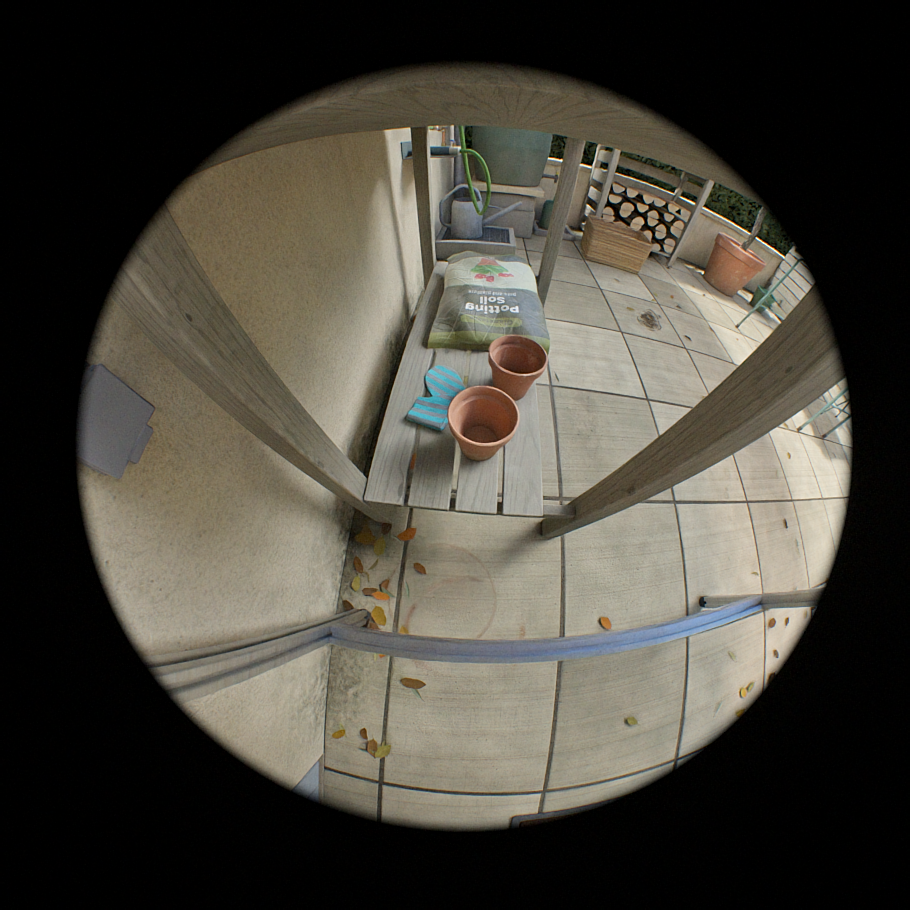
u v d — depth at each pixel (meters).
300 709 0.328
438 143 0.894
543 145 0.992
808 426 0.855
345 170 0.341
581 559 0.608
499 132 0.924
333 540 0.542
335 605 0.536
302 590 0.408
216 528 0.231
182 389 0.180
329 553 0.521
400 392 0.543
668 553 0.603
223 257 0.187
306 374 0.404
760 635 0.442
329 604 0.507
